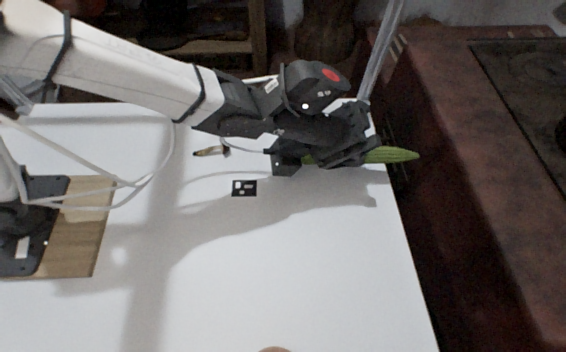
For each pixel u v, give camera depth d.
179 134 0.695
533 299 0.604
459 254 0.805
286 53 2.233
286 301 0.506
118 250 0.549
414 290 0.517
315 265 0.538
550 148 0.808
